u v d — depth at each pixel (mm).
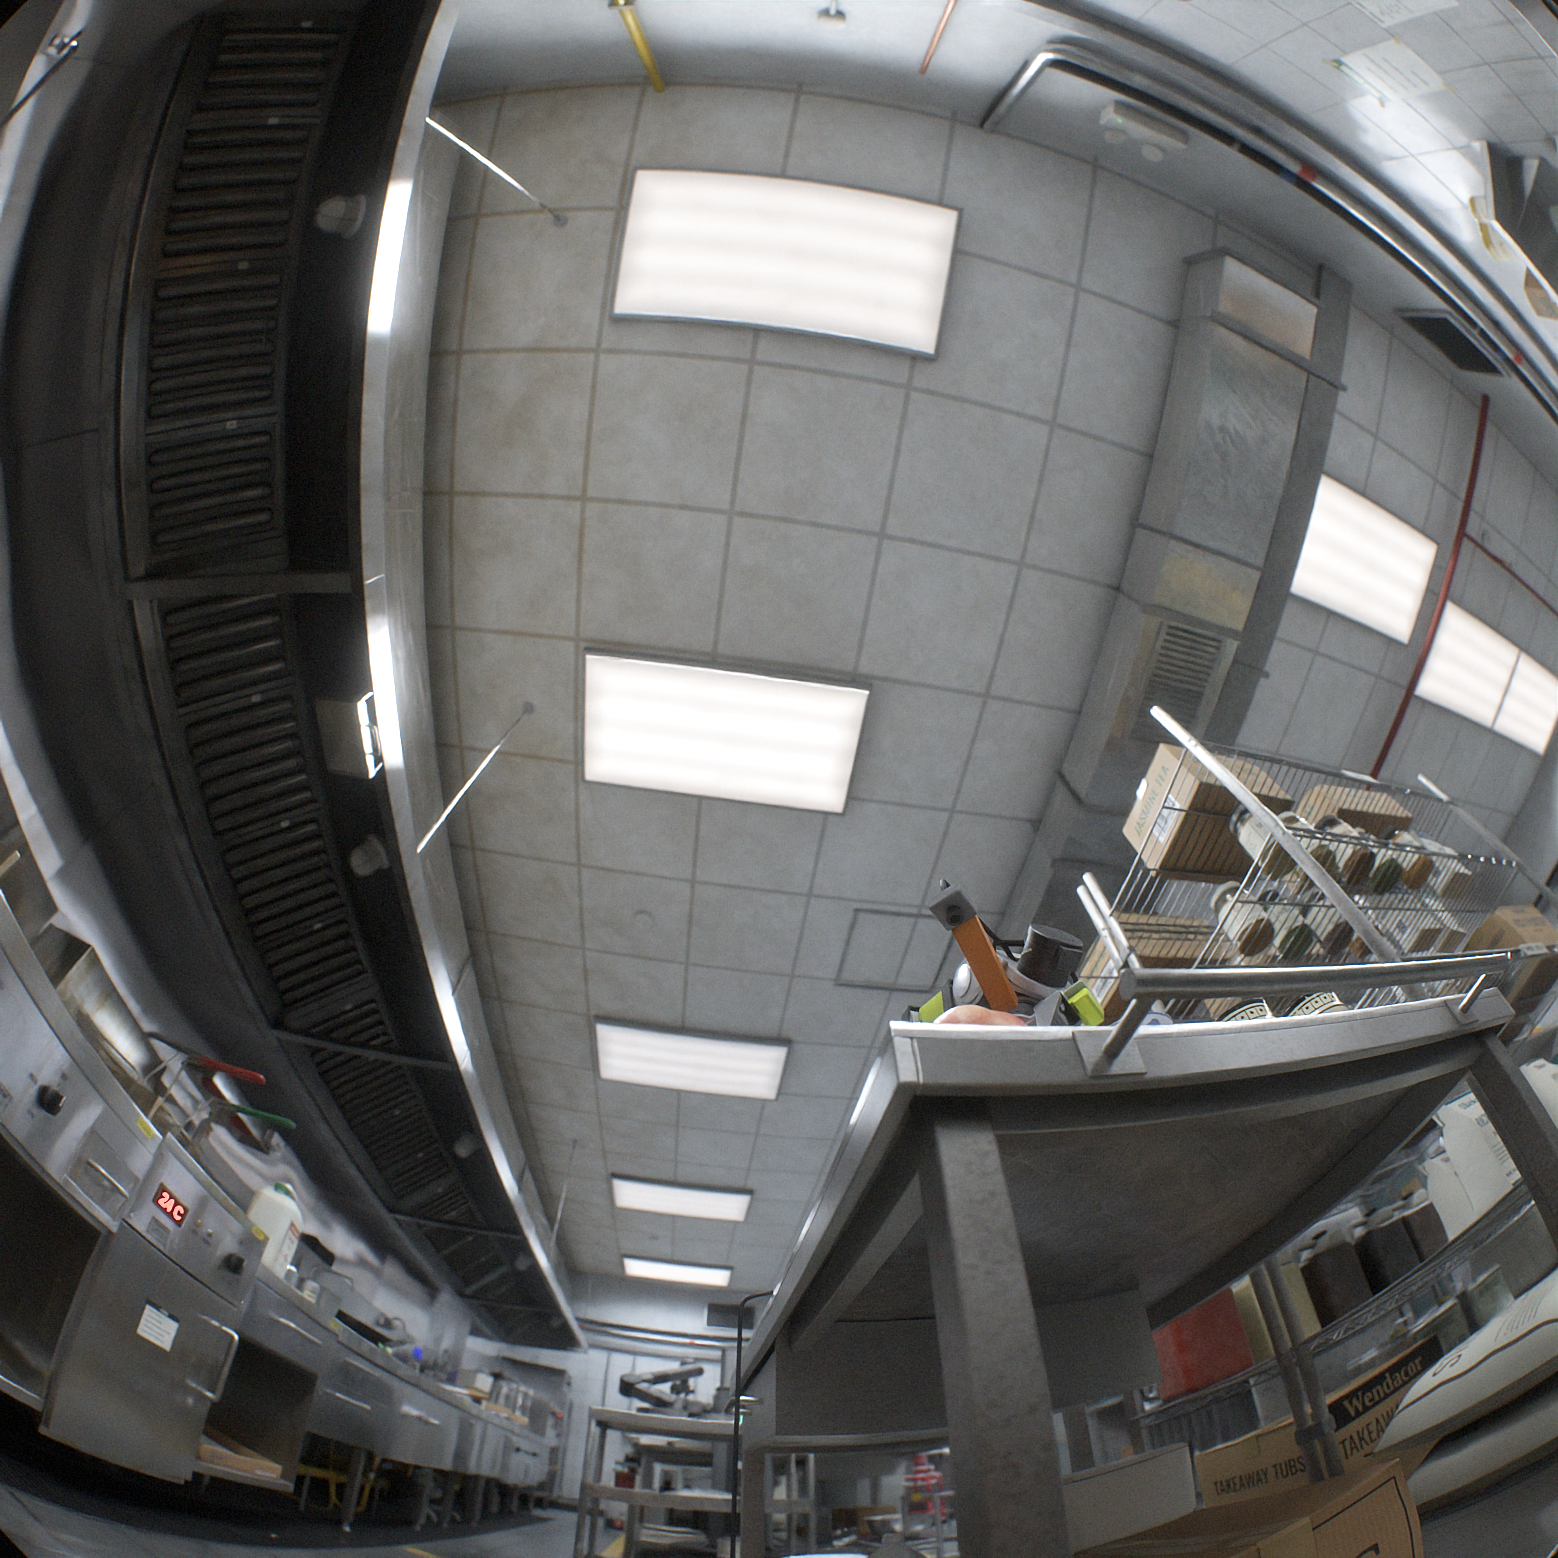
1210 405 1876
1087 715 2744
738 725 2852
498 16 973
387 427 1773
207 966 1793
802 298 2003
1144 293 1944
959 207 1832
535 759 2990
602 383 2191
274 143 850
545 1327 5125
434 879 2784
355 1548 658
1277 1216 618
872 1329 656
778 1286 593
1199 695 2434
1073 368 2136
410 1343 2033
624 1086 4251
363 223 997
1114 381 2147
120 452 1019
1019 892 3232
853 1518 2080
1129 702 2479
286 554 1595
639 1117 4454
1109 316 2012
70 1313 327
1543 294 591
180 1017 1606
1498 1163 377
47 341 620
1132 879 2929
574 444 2306
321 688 1728
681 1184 4972
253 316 1158
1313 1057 352
